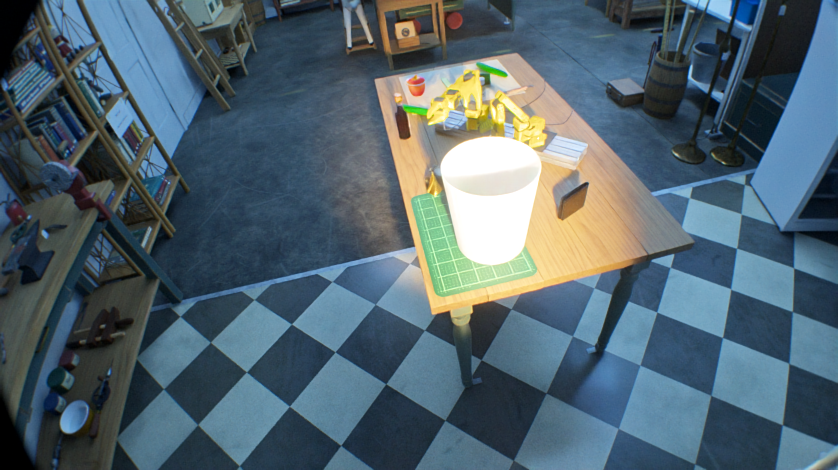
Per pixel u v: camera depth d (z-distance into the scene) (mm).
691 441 1421
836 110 1576
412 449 1528
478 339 1833
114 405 1512
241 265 2316
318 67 4288
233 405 1716
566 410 1570
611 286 1957
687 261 2009
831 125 1623
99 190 1602
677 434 1447
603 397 1588
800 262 1912
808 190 1833
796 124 1883
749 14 2279
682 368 1626
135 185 2255
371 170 2840
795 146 1905
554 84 3464
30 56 1638
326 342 1902
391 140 1670
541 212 1281
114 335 1733
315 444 1573
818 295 1764
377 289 2093
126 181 2190
